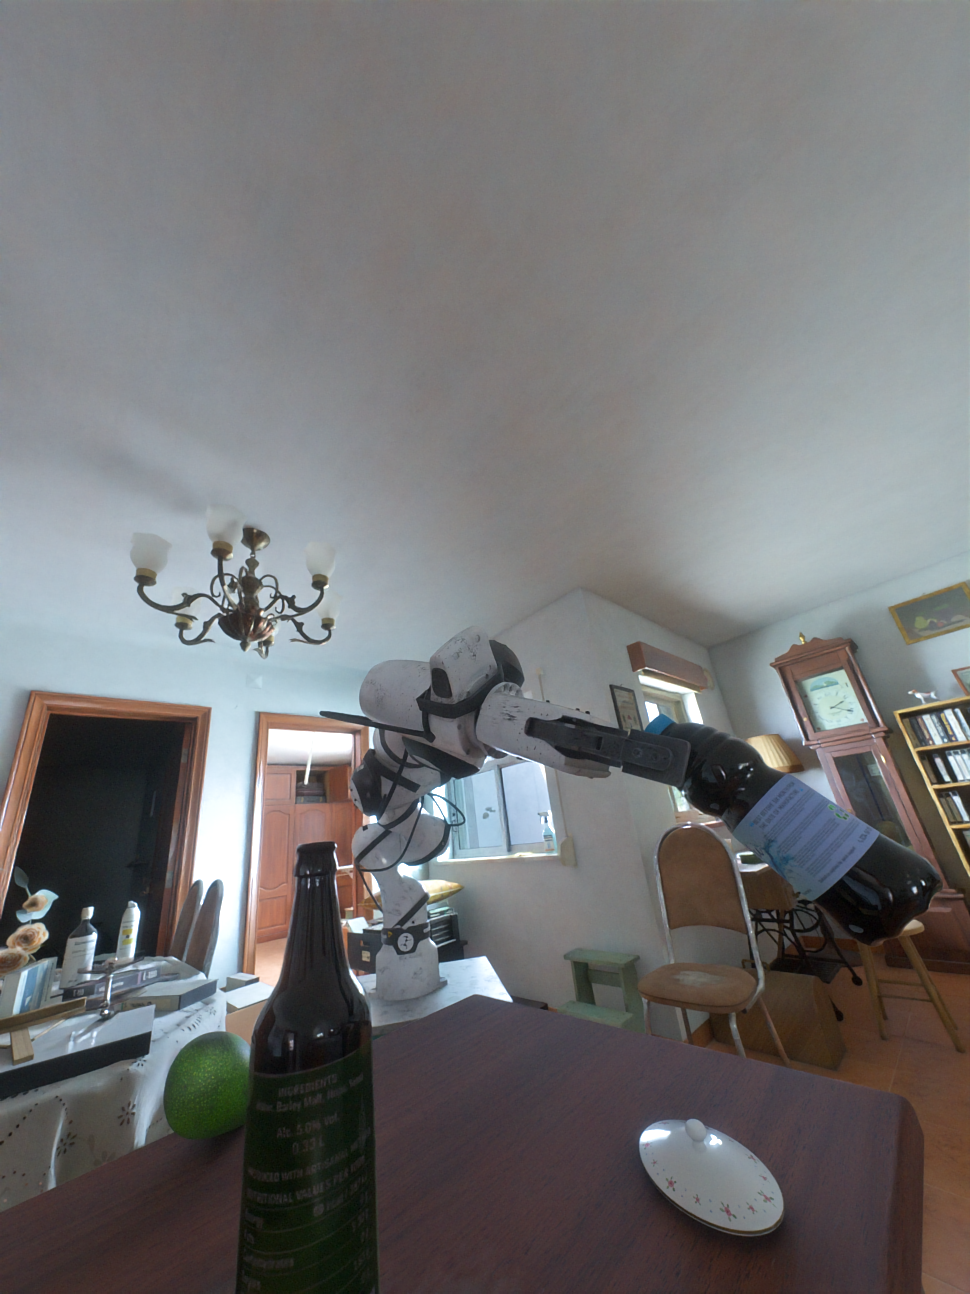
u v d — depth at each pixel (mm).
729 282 1270
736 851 2946
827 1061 1787
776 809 253
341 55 836
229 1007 1783
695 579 2882
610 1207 256
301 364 1354
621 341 1394
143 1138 752
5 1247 277
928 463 2080
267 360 1333
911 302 1378
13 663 2345
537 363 1431
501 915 2906
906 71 932
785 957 2968
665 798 2620
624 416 1655
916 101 974
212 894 1553
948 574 2984
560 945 2529
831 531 2529
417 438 1647
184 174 958
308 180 986
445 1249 241
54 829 5399
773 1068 371
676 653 3556
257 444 1597
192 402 1428
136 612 2533
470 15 811
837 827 239
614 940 2286
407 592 2648
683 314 1338
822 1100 325
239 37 806
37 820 5329
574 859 2524
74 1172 693
